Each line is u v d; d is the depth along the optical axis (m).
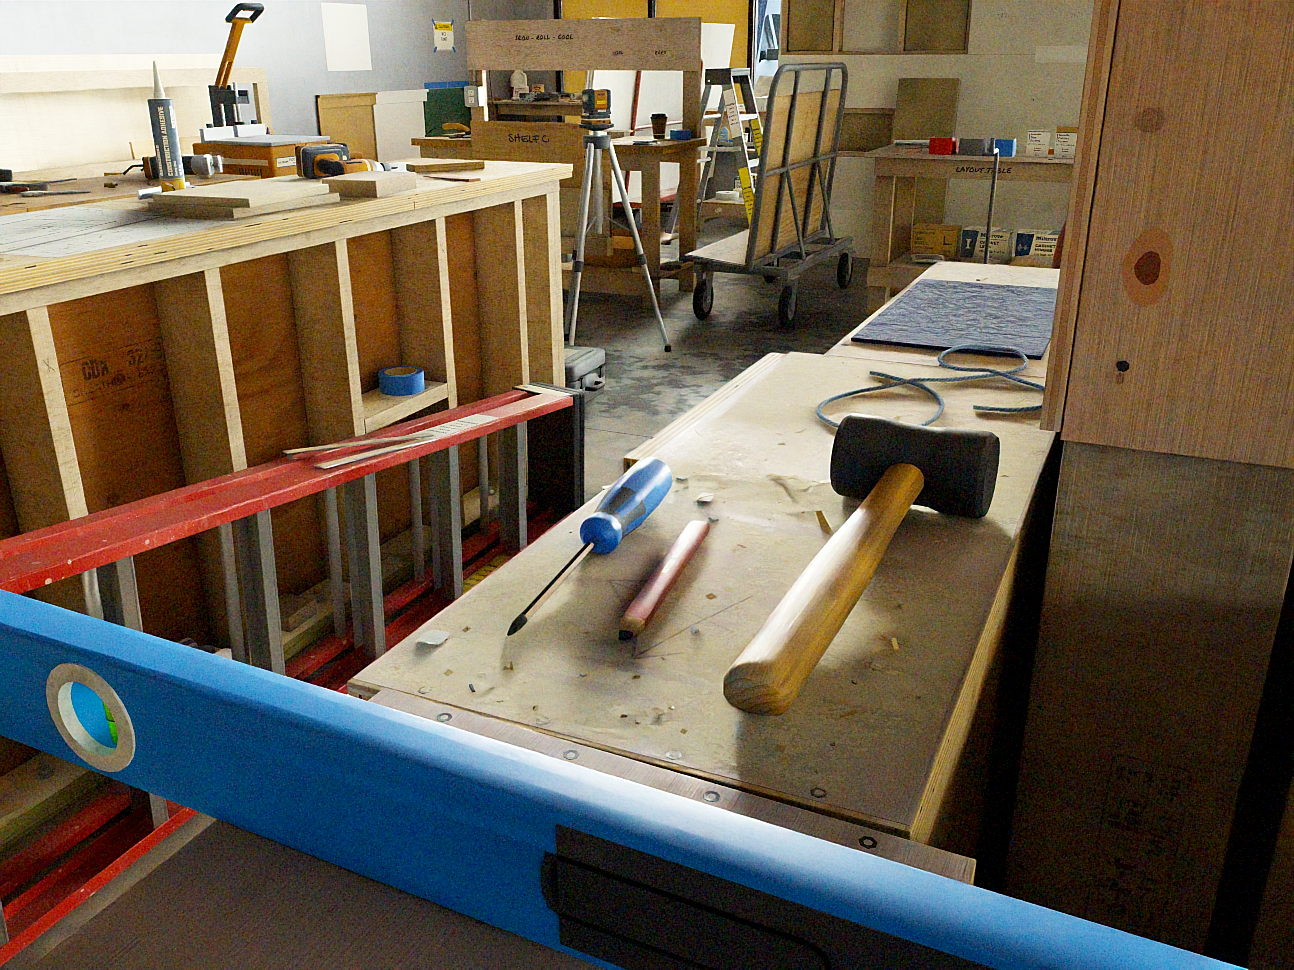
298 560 2.682
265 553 2.037
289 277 2.513
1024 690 1.022
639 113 7.948
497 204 2.989
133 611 1.774
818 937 0.322
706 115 7.534
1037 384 1.008
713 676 0.547
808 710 0.519
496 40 6.270
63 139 5.989
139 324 2.159
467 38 6.339
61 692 0.457
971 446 0.707
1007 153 5.106
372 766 0.385
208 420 2.234
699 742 0.495
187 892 0.401
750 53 9.398
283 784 0.411
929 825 0.493
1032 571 0.878
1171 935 0.751
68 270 1.814
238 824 0.432
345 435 2.600
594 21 5.997
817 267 6.950
